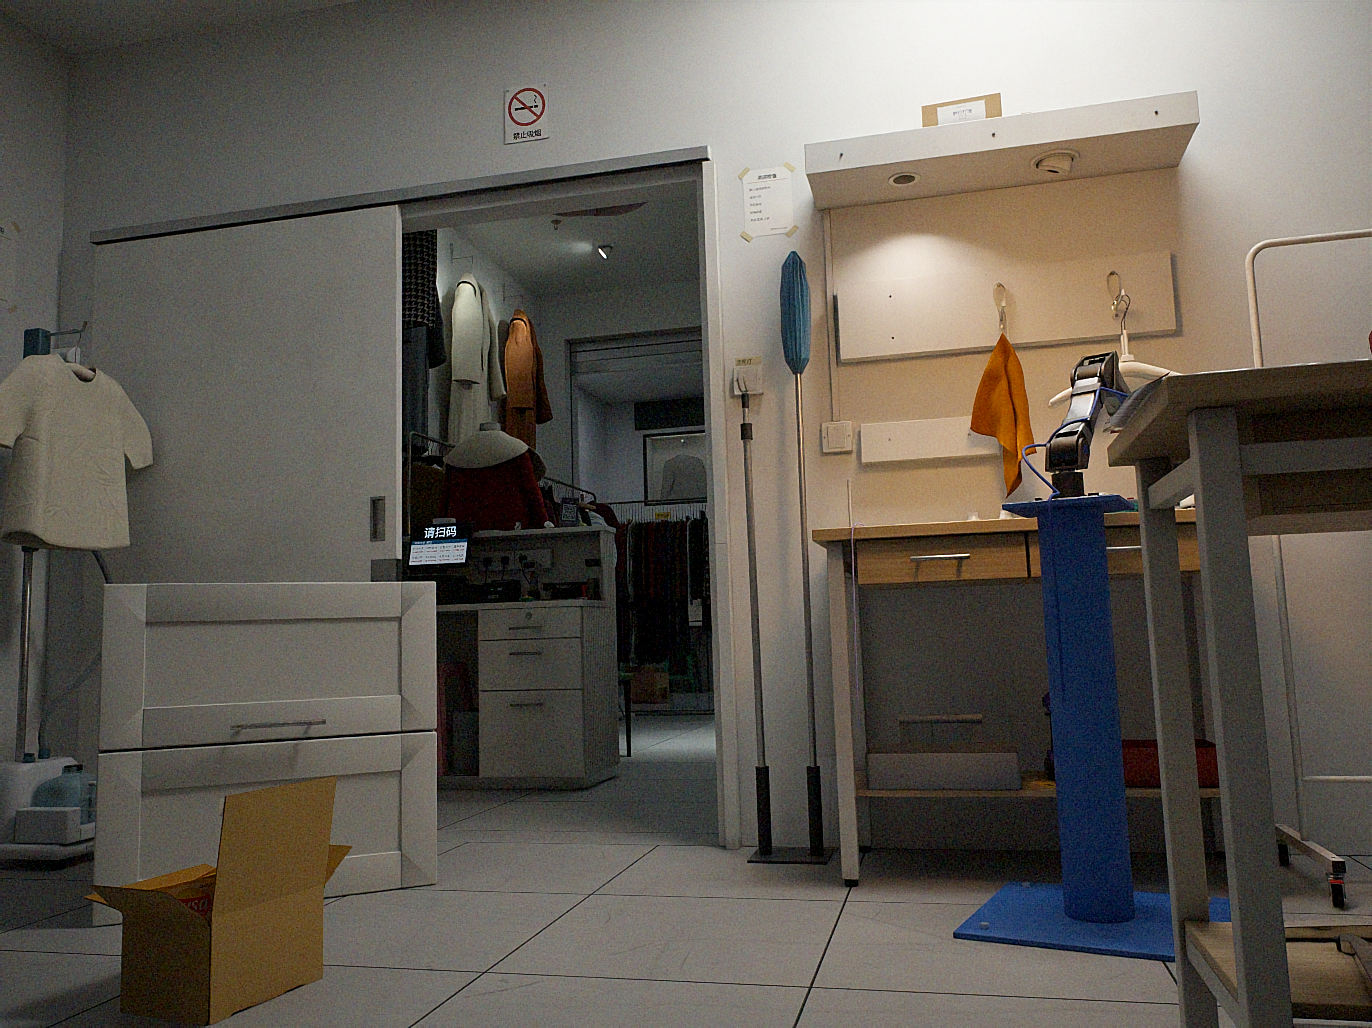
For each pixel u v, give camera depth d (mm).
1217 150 2977
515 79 3526
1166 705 1417
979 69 3161
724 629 3108
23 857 3048
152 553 3607
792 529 3146
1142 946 1971
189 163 3801
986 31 3168
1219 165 2971
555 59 3499
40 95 3838
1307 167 2917
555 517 6751
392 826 2689
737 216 3291
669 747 5882
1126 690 2883
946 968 1919
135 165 3856
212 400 3616
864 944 2082
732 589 3164
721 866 2822
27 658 3270
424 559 4799
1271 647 2811
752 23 3348
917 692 3012
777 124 3292
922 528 2566
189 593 2555
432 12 3629
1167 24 3046
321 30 3728
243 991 1812
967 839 2938
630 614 8412
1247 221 2938
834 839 3022
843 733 2588
